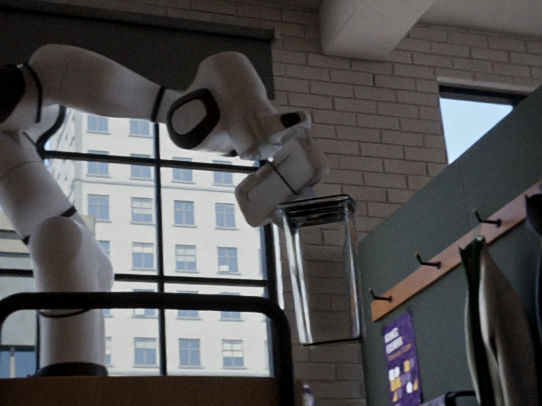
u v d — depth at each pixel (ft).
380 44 16.243
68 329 5.761
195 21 15.647
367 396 14.277
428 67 17.078
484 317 10.517
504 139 11.421
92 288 5.853
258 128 5.523
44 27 14.948
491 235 11.432
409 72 16.872
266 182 5.606
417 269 13.141
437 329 12.556
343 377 14.463
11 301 4.042
